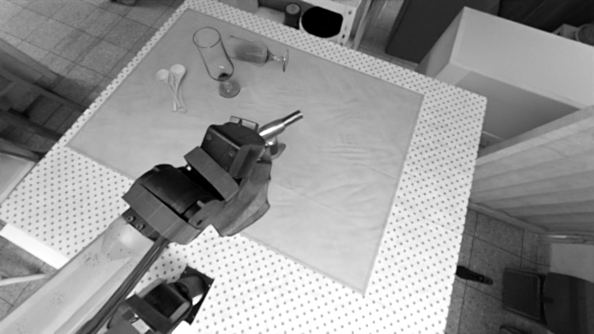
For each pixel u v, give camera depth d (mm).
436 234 541
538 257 1289
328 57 721
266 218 546
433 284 504
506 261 1286
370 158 604
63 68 1693
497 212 1282
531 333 1169
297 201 562
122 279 171
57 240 522
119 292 151
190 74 688
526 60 819
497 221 1362
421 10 1388
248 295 491
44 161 587
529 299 1071
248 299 488
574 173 759
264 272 507
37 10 1893
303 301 489
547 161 756
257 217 544
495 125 978
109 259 171
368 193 572
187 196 197
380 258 521
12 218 537
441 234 541
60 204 550
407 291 499
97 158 591
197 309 476
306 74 696
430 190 578
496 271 1267
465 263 1279
